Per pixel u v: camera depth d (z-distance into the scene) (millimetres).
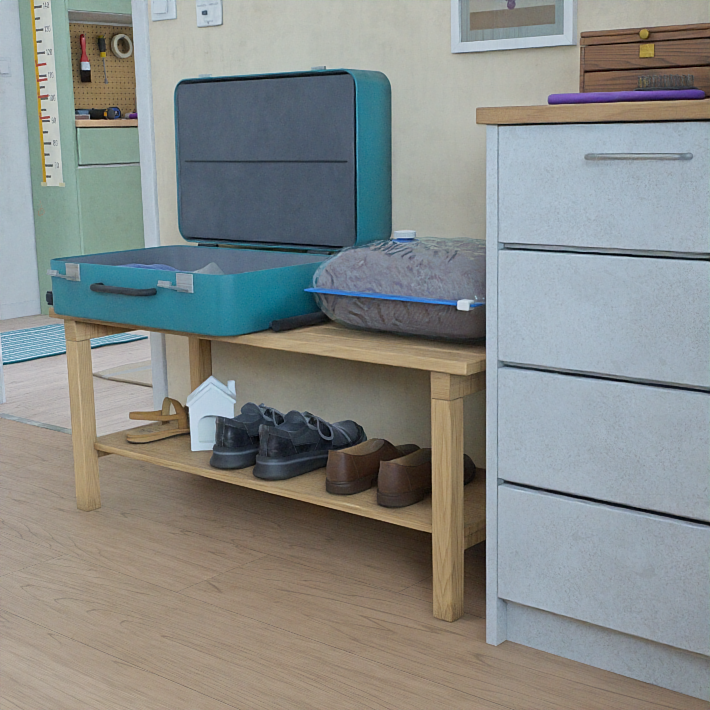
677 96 1676
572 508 1782
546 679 1800
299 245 2542
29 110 5418
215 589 2183
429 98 2383
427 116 2393
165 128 2905
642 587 1726
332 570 2265
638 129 1616
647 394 1671
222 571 2272
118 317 2341
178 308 2221
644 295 1649
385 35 2429
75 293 2420
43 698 1774
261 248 2757
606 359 1704
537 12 2182
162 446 2592
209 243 2691
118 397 3799
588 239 1692
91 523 2570
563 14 2149
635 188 1632
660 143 1598
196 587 2195
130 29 5813
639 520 1711
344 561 2311
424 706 1724
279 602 2117
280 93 2490
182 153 2711
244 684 1805
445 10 2325
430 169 2409
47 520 2596
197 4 2750
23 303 5540
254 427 2429
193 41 2793
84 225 5317
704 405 1618
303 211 2495
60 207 5384
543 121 1693
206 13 2731
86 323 2587
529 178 1739
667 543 1688
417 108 2406
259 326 2210
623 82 1864
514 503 1850
